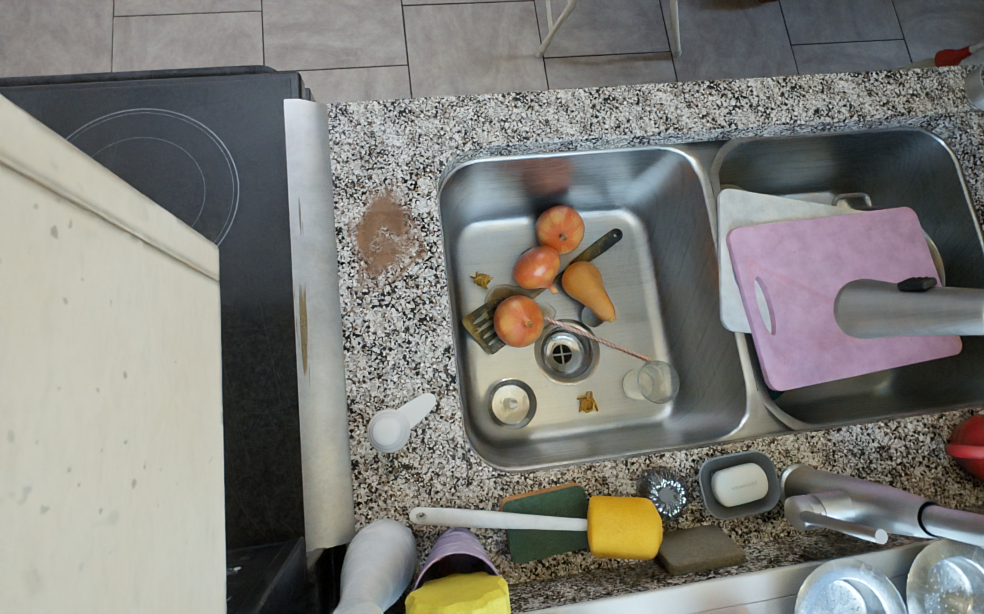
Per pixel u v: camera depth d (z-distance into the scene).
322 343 0.597
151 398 0.198
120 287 0.186
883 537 0.425
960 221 0.786
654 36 1.813
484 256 0.891
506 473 0.597
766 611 0.489
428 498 0.583
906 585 0.505
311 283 0.606
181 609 0.203
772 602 0.491
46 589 0.139
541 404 0.847
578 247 0.910
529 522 0.543
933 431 0.654
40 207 0.152
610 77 1.762
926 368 0.857
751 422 0.671
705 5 1.861
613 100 0.712
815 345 0.698
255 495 0.553
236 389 0.574
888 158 0.860
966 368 0.793
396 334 0.618
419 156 0.669
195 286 0.243
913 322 0.380
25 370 0.140
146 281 0.203
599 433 0.829
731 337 0.710
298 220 0.619
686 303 0.818
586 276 0.830
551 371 0.865
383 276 0.631
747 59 1.829
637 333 0.887
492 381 0.847
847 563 0.480
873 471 0.636
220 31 1.665
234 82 0.651
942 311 0.359
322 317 0.604
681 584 0.508
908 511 0.458
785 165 0.855
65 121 0.620
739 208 0.736
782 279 0.711
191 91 0.643
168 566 0.197
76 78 0.717
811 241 0.734
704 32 1.836
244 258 0.605
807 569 0.500
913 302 0.379
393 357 0.612
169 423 0.209
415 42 1.722
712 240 0.733
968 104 0.766
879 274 0.743
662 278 0.886
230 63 1.645
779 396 0.827
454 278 0.865
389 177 0.659
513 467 0.634
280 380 0.580
